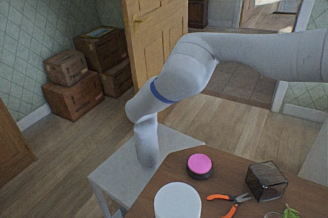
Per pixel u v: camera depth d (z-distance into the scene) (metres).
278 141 1.850
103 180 0.929
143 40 1.478
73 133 2.070
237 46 0.369
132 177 0.933
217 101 2.344
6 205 1.524
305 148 1.775
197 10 4.050
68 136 2.042
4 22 1.774
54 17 2.127
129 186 0.900
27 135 2.084
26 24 1.923
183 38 0.428
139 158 0.971
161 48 1.763
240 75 2.749
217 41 0.398
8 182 1.674
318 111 1.944
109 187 0.901
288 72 0.304
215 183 0.715
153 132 0.868
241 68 2.892
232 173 0.741
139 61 1.493
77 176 1.683
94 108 2.367
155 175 0.751
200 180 0.727
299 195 0.667
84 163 1.779
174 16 1.816
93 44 2.169
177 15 1.863
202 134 1.966
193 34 0.423
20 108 2.067
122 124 2.134
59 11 2.155
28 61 2.020
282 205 0.645
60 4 2.146
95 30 2.413
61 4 2.155
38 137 2.054
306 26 1.660
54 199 1.540
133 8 1.301
